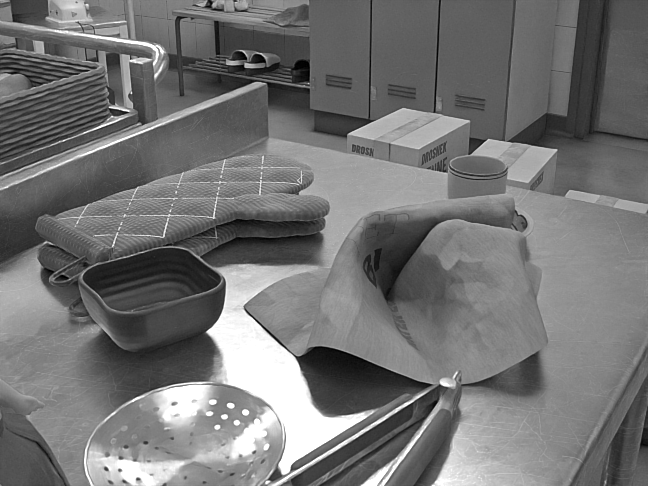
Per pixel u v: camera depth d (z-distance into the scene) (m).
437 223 0.820
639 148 3.933
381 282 0.861
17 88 1.259
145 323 0.740
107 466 0.629
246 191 0.998
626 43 3.908
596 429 0.682
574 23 3.891
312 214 0.957
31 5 4.533
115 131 1.227
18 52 1.311
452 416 0.677
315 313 0.829
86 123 1.210
